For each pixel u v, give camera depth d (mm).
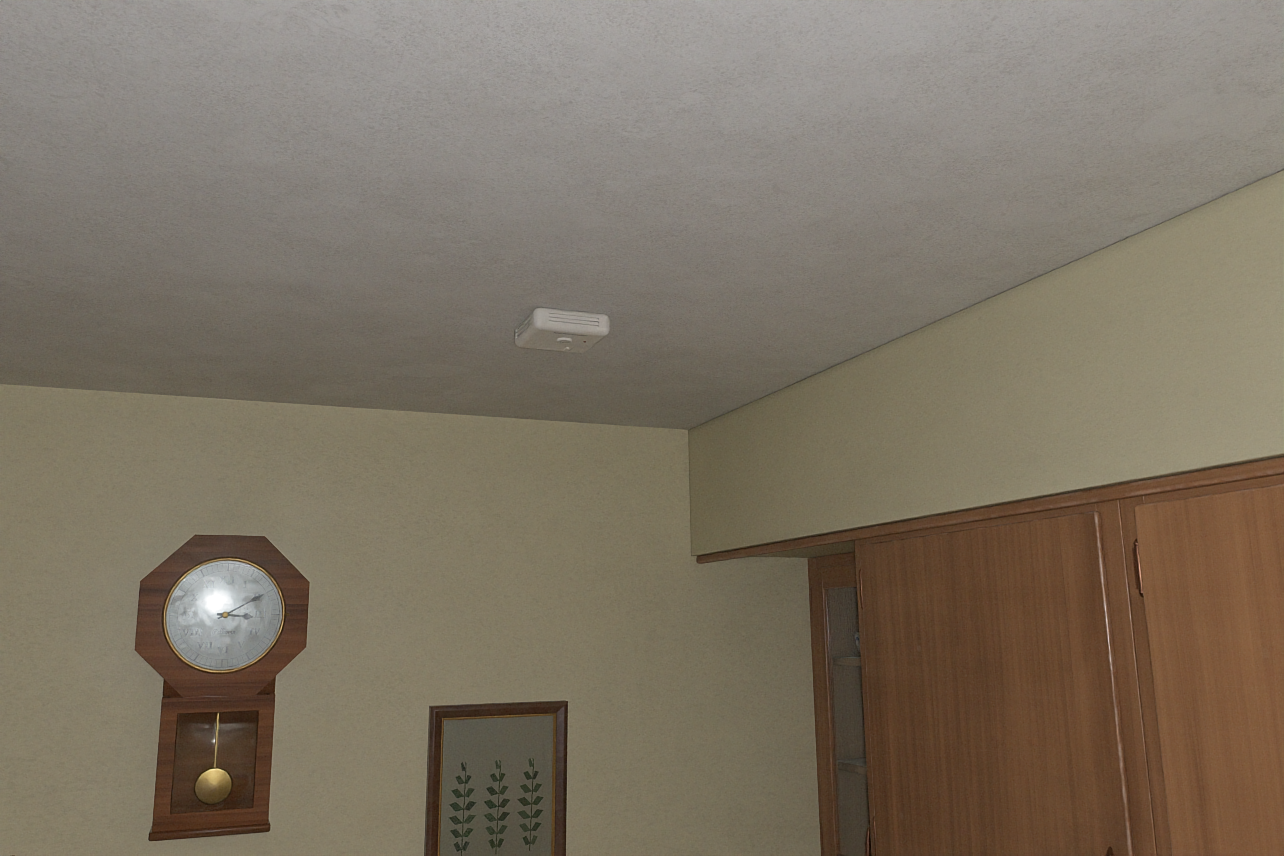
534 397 2171
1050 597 1429
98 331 1666
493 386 2070
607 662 2350
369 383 2032
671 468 2503
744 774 2424
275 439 2170
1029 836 1437
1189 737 1213
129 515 2038
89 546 2002
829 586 2472
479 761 2186
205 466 2108
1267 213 1142
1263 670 1134
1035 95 967
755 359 1892
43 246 1304
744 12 832
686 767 2373
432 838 2111
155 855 1945
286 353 1810
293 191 1153
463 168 1102
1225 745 1170
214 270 1397
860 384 1856
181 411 2111
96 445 2040
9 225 1237
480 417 2347
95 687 1961
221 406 2142
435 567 2245
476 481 2315
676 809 2345
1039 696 1436
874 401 1812
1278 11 840
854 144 1060
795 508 2037
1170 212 1246
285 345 1760
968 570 1587
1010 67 919
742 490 2249
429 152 1065
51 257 1342
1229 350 1175
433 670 2202
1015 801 1465
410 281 1451
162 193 1154
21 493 1975
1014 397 1491
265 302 1533
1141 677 1294
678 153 1075
